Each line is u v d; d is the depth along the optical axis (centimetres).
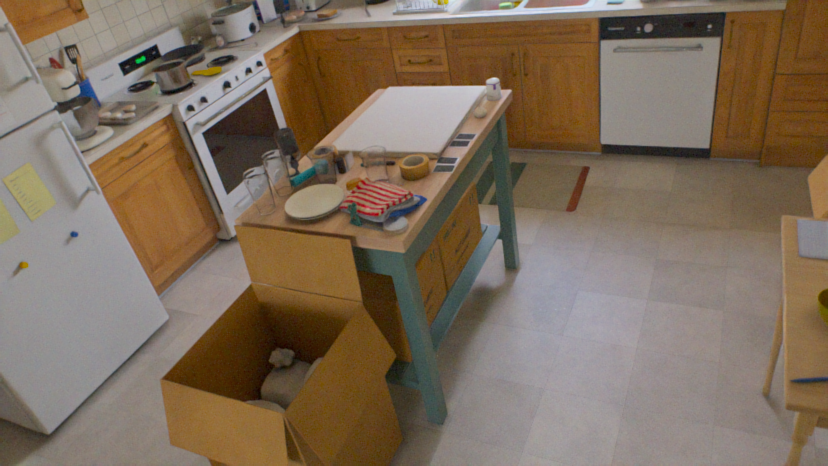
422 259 239.3
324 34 408.5
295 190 221.0
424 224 196.3
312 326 216.8
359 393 189.3
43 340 257.3
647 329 260.4
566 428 227.8
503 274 306.1
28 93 240.8
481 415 239.1
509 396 244.2
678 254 295.7
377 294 226.1
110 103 339.4
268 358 230.2
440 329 250.3
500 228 296.4
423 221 195.4
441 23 365.7
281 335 228.7
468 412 241.3
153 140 318.4
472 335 275.3
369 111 261.0
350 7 421.2
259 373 226.4
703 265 286.5
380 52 398.7
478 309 288.5
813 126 317.8
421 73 395.5
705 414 222.5
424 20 369.0
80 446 261.7
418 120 245.0
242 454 177.0
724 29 309.8
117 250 284.8
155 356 300.9
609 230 320.2
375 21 382.8
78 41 337.6
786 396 137.2
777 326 204.5
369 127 247.6
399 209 191.6
